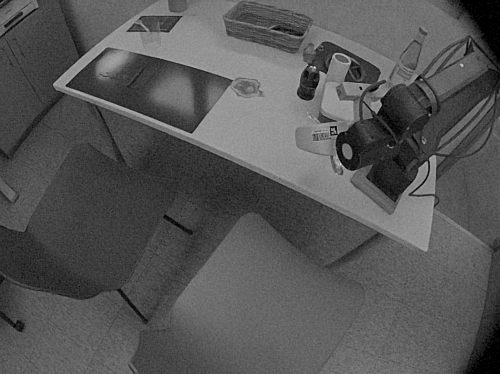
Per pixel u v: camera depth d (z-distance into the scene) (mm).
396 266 1208
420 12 583
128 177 914
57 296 1149
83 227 843
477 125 744
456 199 1368
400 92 292
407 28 672
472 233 1259
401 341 1032
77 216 857
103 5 1242
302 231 1303
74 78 756
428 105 275
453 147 933
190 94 699
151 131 1560
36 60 1309
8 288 1141
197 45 806
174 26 868
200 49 795
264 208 1355
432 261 1204
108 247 809
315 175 598
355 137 338
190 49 796
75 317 1110
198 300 736
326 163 612
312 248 1266
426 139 417
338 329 681
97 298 1158
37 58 1308
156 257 1251
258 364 664
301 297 746
